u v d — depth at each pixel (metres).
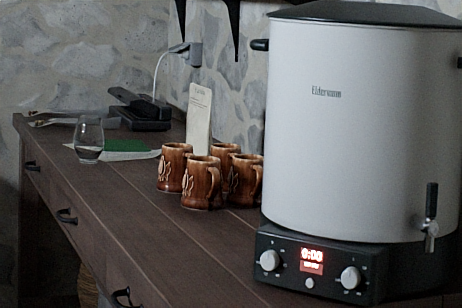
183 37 3.202
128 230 1.700
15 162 3.192
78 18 3.252
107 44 3.299
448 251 1.394
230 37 2.758
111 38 3.304
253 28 2.582
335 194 1.341
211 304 1.313
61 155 2.417
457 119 1.389
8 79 3.166
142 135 2.836
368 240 1.331
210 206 1.891
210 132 2.190
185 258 1.540
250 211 1.908
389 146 1.324
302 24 1.373
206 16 2.976
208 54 2.948
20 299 3.114
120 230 1.697
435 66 1.339
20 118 3.037
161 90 3.390
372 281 1.287
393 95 1.321
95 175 2.186
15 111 3.182
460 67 1.355
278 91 1.426
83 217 1.912
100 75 3.296
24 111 3.195
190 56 2.993
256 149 2.539
